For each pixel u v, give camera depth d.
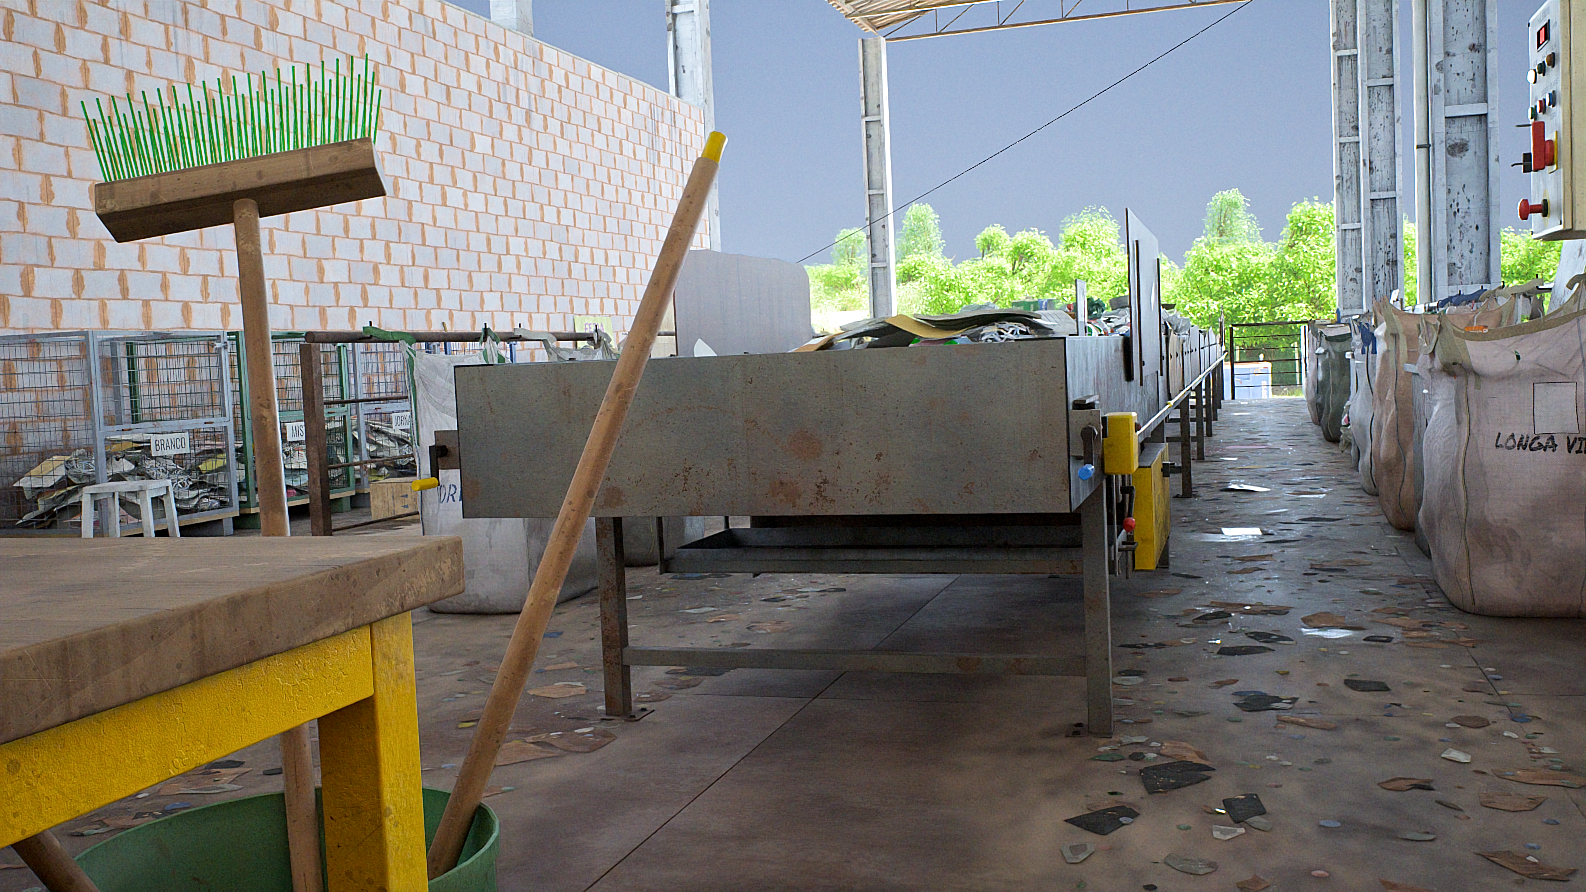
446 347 10.165
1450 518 4.280
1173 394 5.775
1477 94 10.797
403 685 0.696
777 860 2.421
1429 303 9.420
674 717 3.425
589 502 1.183
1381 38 17.271
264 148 9.637
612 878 2.372
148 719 0.535
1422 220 11.006
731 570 3.672
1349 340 10.823
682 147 16.847
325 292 10.236
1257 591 4.745
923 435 2.554
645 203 15.760
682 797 2.794
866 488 2.593
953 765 2.925
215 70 9.196
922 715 3.337
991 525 4.333
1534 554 4.061
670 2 17.581
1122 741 3.036
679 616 4.776
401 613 0.696
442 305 11.723
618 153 15.111
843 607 4.803
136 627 0.504
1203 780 2.750
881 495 2.585
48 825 0.490
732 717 3.399
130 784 0.526
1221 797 2.644
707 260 4.219
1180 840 2.427
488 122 12.516
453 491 4.942
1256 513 6.815
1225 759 2.880
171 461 8.072
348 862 0.685
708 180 1.275
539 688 3.789
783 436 2.634
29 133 7.771
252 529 8.199
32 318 7.758
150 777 0.536
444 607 5.020
